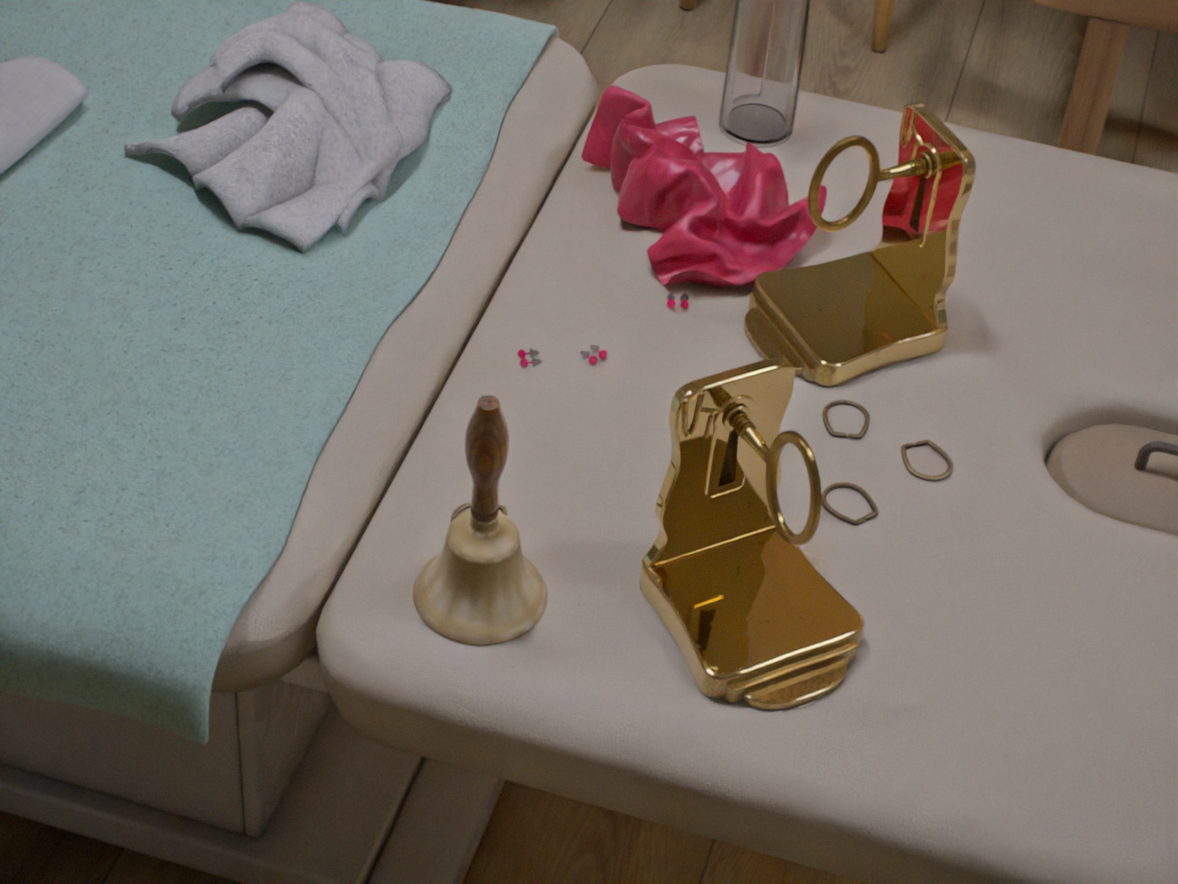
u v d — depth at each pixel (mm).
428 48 1781
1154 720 1300
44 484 1376
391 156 1619
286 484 1391
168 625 1305
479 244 1604
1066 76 2987
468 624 1305
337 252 1572
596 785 1293
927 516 1417
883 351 1512
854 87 2930
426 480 1412
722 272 1575
